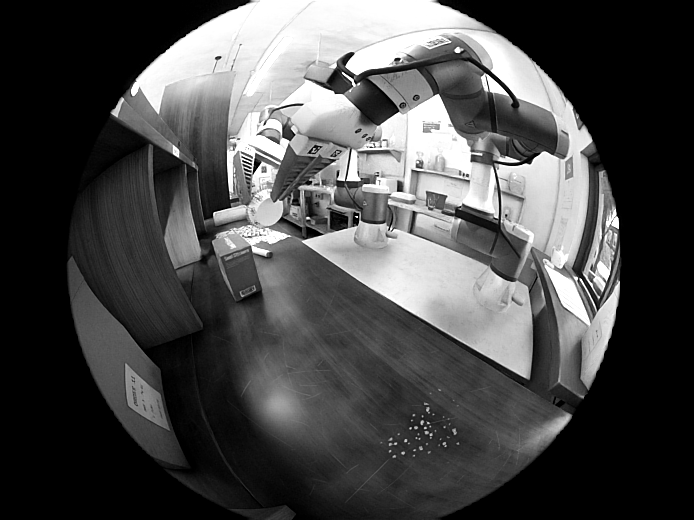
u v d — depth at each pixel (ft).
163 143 0.357
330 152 0.601
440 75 0.225
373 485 0.183
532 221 2.853
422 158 5.189
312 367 0.640
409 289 1.293
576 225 0.913
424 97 0.322
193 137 1.720
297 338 0.771
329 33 2.557
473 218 1.022
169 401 0.281
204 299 0.924
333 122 0.396
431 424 0.383
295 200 12.390
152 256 0.430
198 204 1.829
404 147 5.523
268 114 0.907
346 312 0.944
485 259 4.536
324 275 1.259
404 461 0.263
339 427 0.412
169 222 1.021
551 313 0.651
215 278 1.144
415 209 4.248
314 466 0.260
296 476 0.209
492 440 0.201
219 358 0.593
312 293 1.078
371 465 0.266
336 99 0.356
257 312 0.896
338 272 1.300
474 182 0.951
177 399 0.317
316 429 0.399
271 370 0.602
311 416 0.445
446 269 1.568
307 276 1.240
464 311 1.046
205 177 2.341
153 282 0.457
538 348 1.324
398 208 6.826
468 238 1.112
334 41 3.278
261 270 1.283
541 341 1.337
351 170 1.836
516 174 2.573
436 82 0.254
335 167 7.872
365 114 0.399
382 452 0.312
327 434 0.384
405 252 1.871
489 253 1.036
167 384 0.350
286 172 0.589
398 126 5.278
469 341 0.812
